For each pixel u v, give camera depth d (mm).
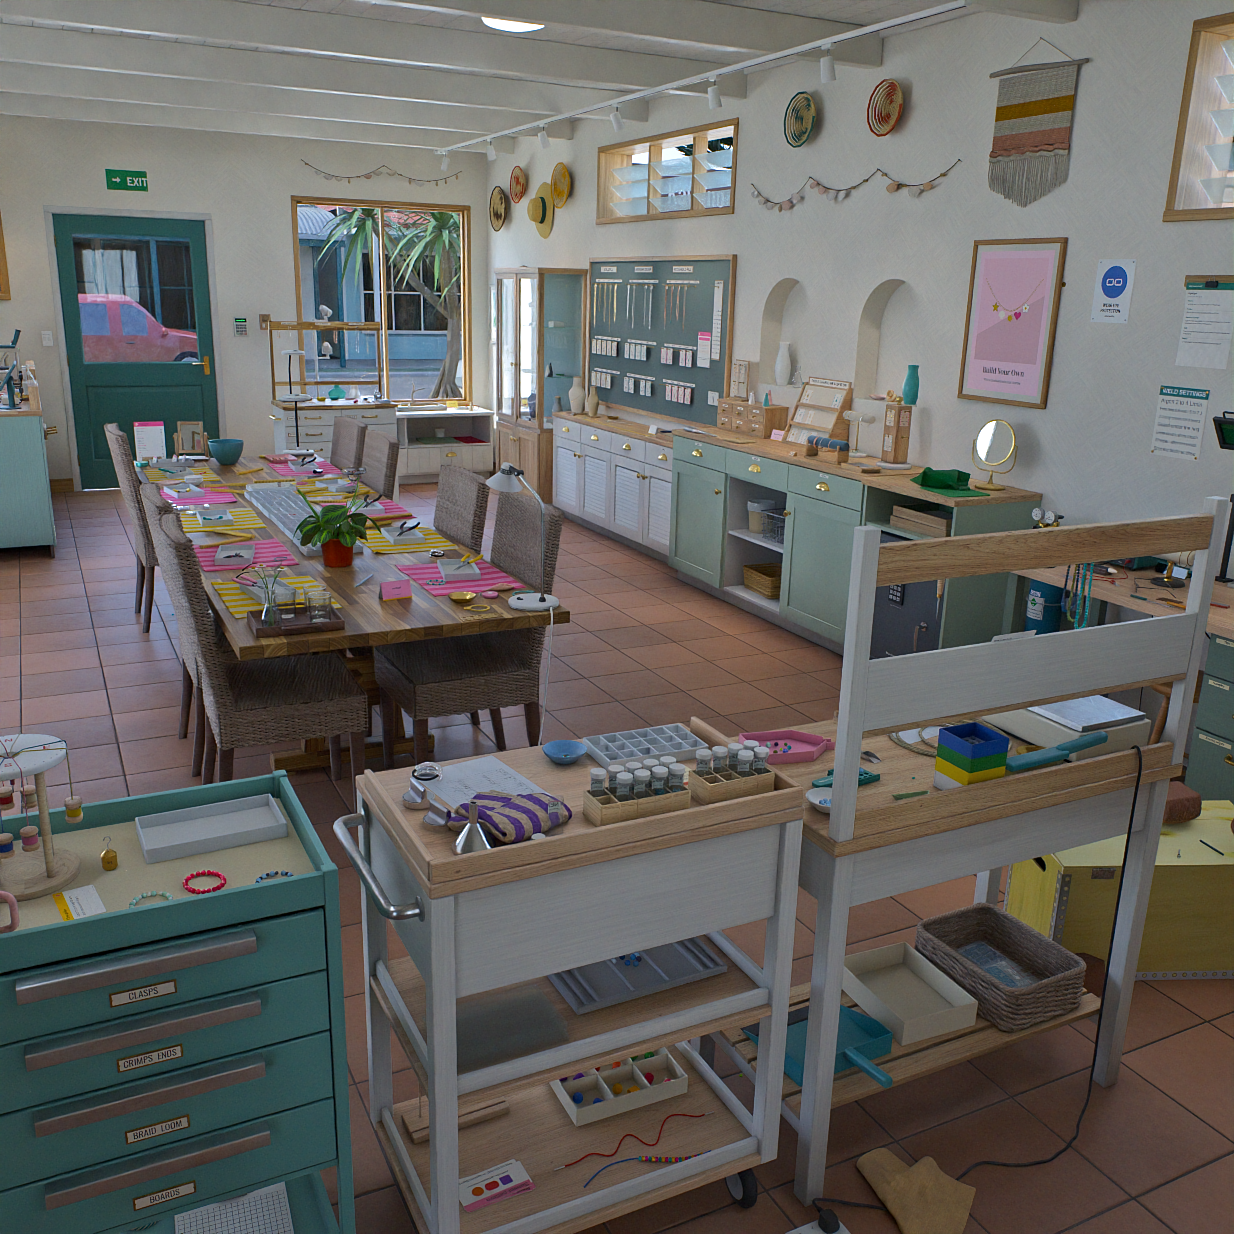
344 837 1960
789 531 5870
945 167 5243
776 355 6782
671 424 7749
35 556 7231
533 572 3925
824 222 6065
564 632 5942
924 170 5365
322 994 1707
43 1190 1591
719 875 1972
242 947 1601
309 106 7751
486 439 10488
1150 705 4556
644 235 7808
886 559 1889
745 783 2002
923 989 2652
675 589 6848
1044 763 2253
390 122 8010
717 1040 2523
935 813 2103
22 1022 1516
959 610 4894
